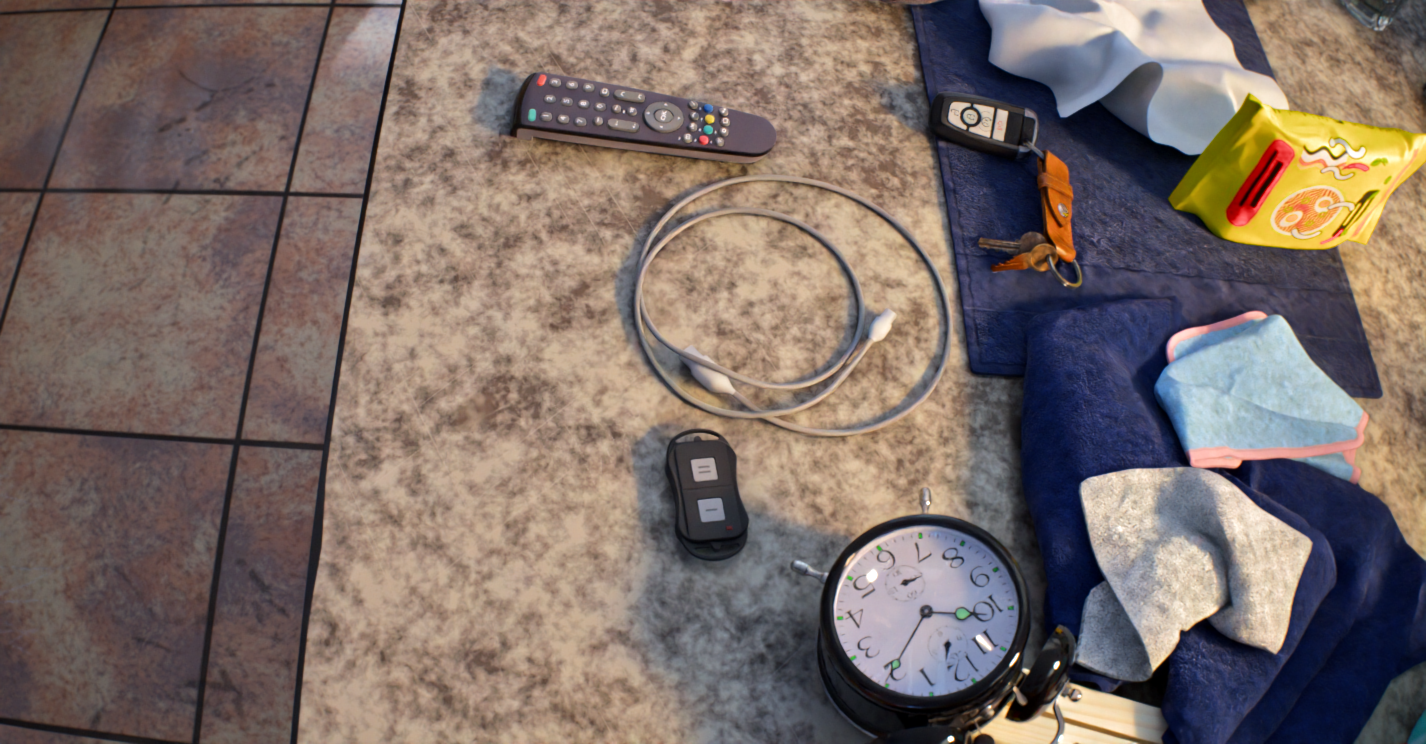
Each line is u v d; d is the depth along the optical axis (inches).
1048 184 32.64
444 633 26.06
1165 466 28.09
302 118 78.12
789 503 28.43
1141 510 27.36
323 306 71.11
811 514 28.35
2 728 56.39
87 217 72.62
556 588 26.85
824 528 28.21
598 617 26.62
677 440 28.95
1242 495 27.10
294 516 64.49
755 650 26.60
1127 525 27.12
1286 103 35.82
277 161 76.09
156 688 58.81
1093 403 28.81
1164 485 27.65
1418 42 41.12
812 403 29.58
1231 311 32.56
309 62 80.56
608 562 27.28
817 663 26.46
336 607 26.06
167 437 65.95
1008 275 32.20
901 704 23.52
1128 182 34.47
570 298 30.58
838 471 28.97
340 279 72.14
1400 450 31.08
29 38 79.98
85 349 68.00
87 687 58.26
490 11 35.32
